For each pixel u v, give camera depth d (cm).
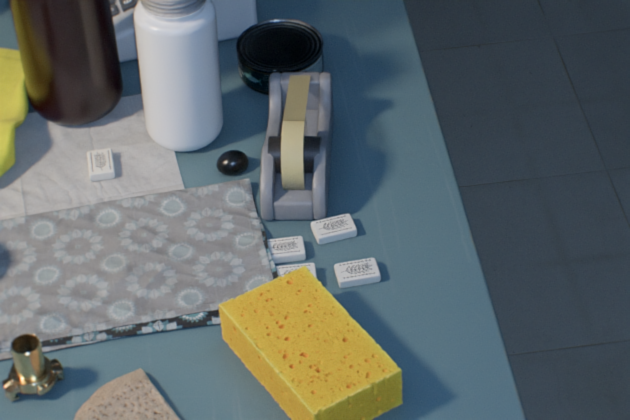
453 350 129.6
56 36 145.2
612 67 304.5
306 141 141.5
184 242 139.7
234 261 137.8
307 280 130.6
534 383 246.0
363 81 156.7
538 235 270.6
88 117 151.4
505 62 307.1
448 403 125.5
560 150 286.9
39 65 147.8
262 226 141.1
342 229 139.6
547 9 319.5
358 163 147.5
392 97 154.7
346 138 150.3
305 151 141.1
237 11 160.5
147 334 132.4
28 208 144.5
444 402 125.5
